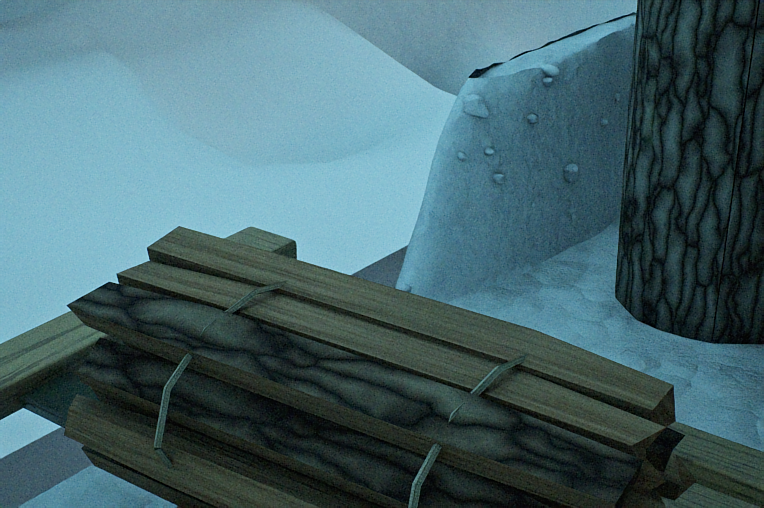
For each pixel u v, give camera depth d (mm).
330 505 548
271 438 564
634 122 1114
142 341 611
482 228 1210
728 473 645
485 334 585
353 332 593
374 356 570
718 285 1090
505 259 1233
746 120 1025
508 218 1229
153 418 620
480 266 1215
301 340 579
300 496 553
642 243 1124
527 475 500
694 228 1078
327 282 635
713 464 650
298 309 615
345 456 548
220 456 584
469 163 1190
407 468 537
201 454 584
